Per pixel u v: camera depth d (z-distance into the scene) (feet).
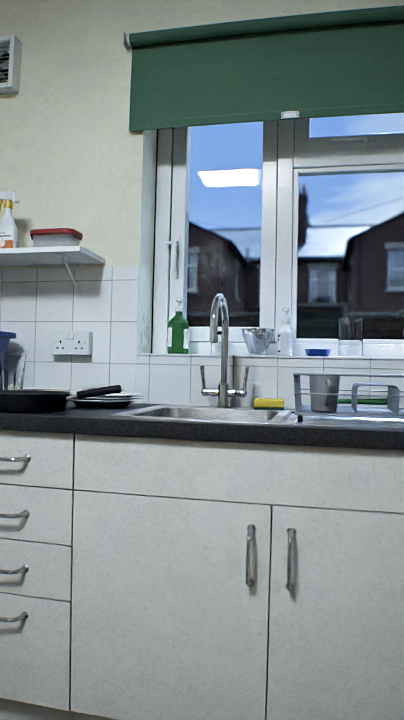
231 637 4.234
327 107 6.005
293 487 4.167
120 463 4.472
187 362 6.313
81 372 6.592
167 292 6.984
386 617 3.990
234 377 6.190
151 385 6.397
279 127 6.733
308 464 4.149
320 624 4.091
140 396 5.982
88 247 6.646
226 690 4.229
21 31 6.950
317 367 5.995
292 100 6.100
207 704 4.258
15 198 6.329
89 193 6.666
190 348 6.894
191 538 4.326
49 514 4.596
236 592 4.236
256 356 6.127
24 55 6.927
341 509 4.117
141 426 4.367
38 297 6.746
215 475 4.300
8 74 6.766
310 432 4.082
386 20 5.854
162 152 7.053
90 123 6.693
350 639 4.040
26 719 4.823
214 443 4.309
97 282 6.582
